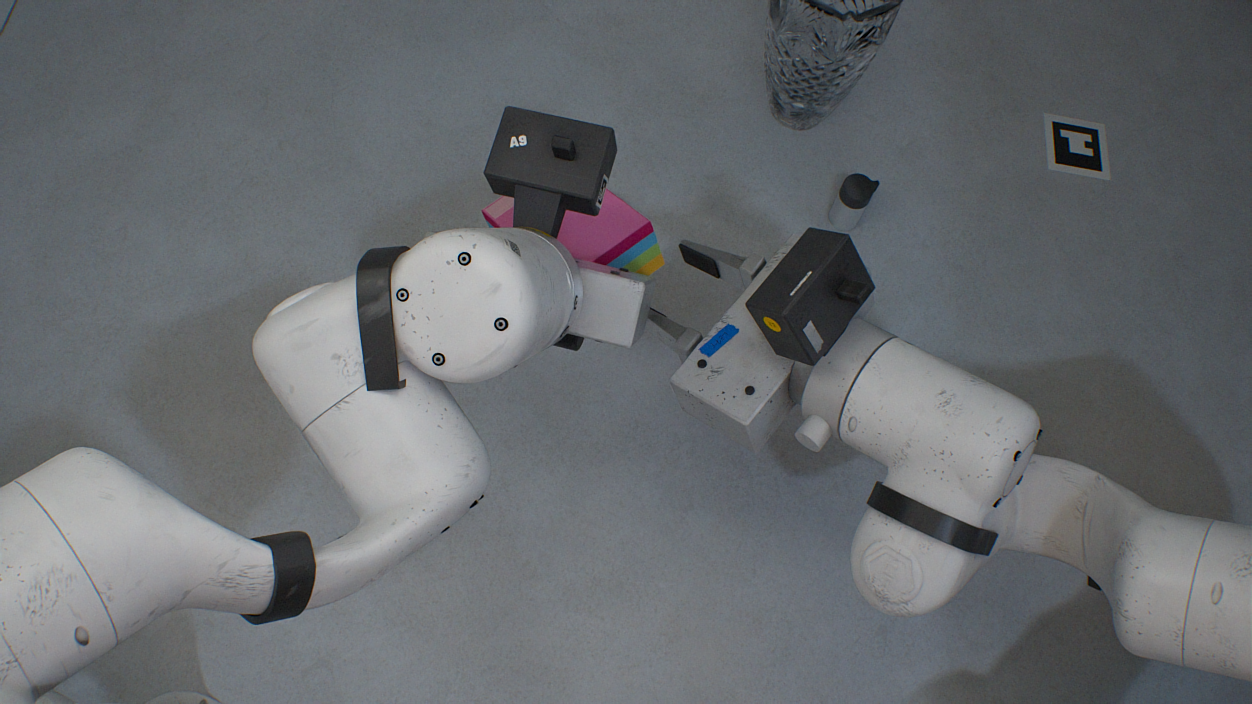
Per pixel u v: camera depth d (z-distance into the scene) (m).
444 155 1.110
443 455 0.481
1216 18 1.227
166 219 1.076
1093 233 1.096
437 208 1.086
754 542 0.963
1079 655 0.926
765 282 0.570
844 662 0.923
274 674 0.907
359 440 0.473
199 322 1.033
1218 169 1.136
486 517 0.967
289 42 1.165
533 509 0.971
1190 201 1.117
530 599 0.940
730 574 0.952
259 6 1.186
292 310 0.481
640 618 0.935
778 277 0.566
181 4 1.187
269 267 1.057
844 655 0.925
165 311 1.037
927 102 1.153
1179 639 0.475
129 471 0.396
